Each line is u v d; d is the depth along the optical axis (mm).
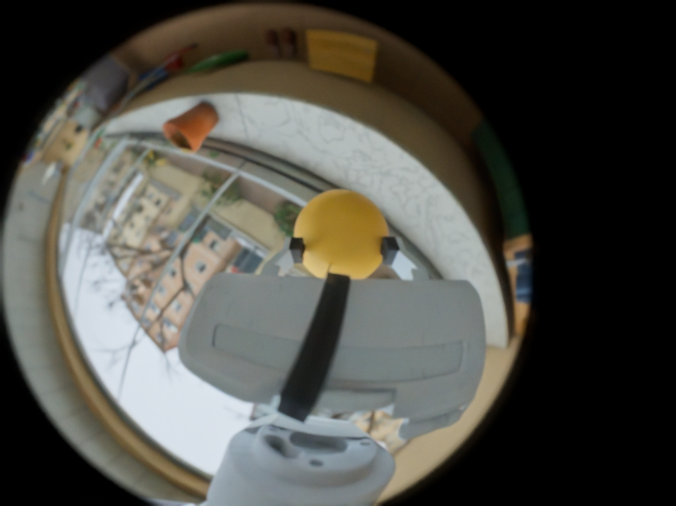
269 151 324
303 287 82
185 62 425
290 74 314
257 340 74
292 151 284
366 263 109
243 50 325
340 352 57
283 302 80
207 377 56
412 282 59
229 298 94
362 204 103
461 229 119
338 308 63
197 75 467
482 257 92
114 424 220
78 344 392
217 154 381
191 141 251
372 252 104
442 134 199
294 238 123
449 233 151
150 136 470
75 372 264
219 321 86
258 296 88
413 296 54
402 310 54
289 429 52
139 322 346
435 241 196
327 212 112
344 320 63
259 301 86
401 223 249
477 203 154
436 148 199
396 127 224
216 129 321
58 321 343
